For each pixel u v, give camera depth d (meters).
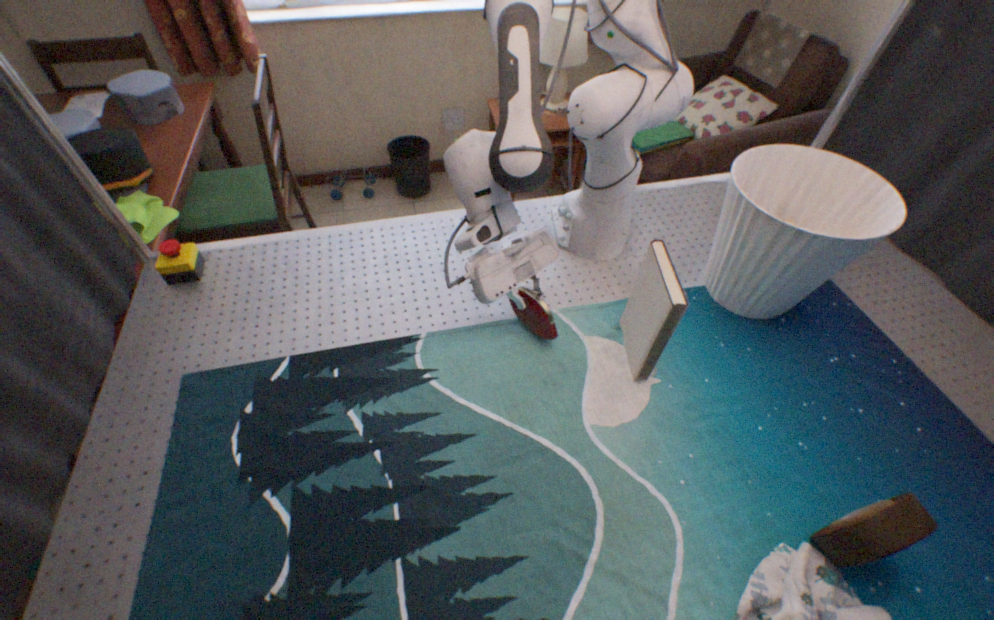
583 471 0.734
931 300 0.985
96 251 0.886
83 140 1.309
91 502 0.695
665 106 0.808
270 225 1.808
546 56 2.020
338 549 0.657
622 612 0.613
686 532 0.678
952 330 0.934
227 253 1.049
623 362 0.870
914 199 1.046
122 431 0.769
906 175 1.045
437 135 2.641
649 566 0.648
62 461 0.722
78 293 0.826
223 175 1.951
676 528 0.681
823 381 0.849
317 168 2.641
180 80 2.157
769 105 2.119
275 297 0.965
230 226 1.764
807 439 0.775
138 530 0.671
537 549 0.660
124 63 2.060
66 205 0.822
